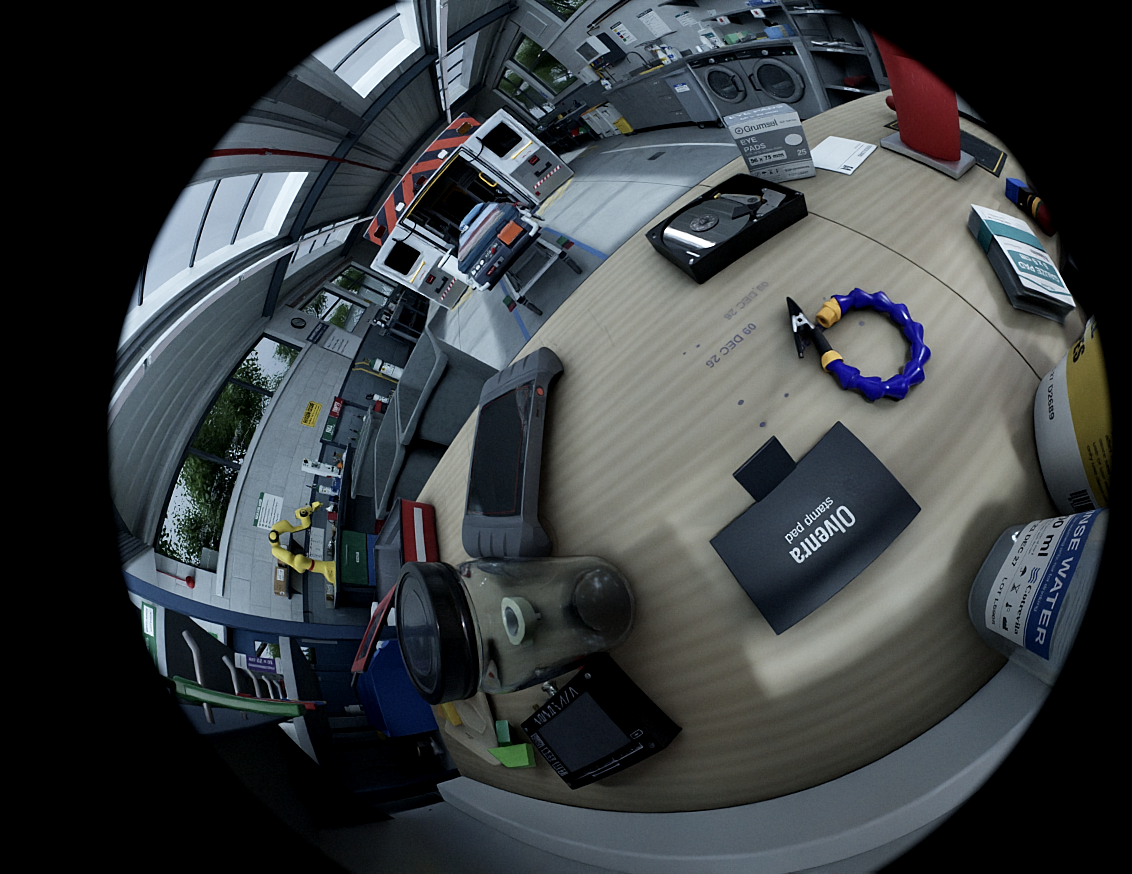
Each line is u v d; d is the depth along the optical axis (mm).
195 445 2193
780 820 54
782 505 143
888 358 129
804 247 177
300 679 262
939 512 94
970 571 70
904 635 87
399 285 6510
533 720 183
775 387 176
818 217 170
